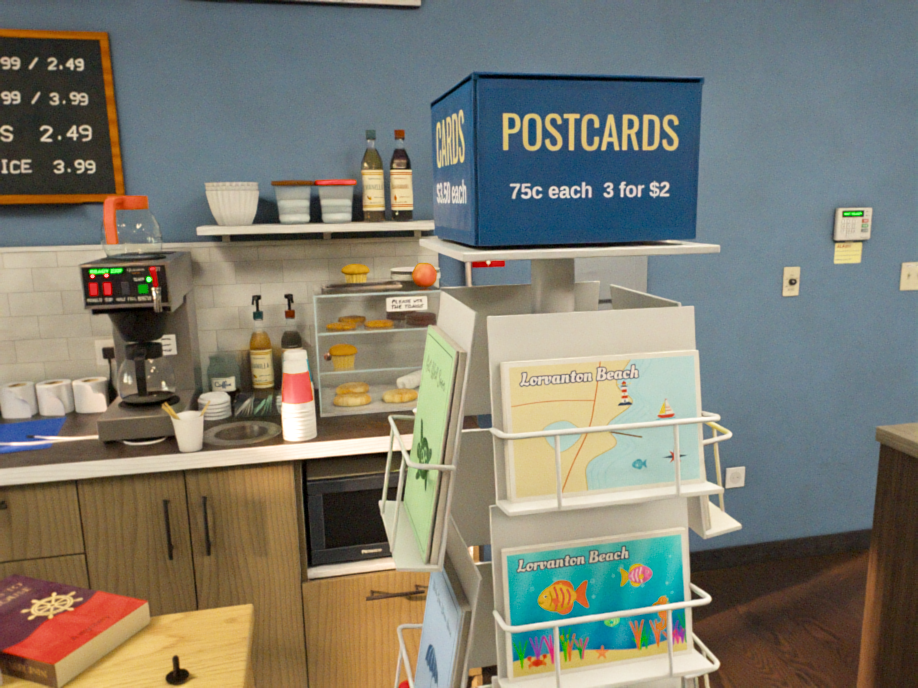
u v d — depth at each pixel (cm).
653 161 56.2
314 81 243.0
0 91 222.2
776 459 311.5
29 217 231.8
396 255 258.3
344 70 244.4
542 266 63.7
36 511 191.9
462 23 250.0
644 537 59.8
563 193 55.1
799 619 276.2
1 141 224.8
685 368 57.0
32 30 220.8
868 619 213.0
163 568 202.2
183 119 236.4
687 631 60.7
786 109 282.5
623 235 56.8
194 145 238.5
